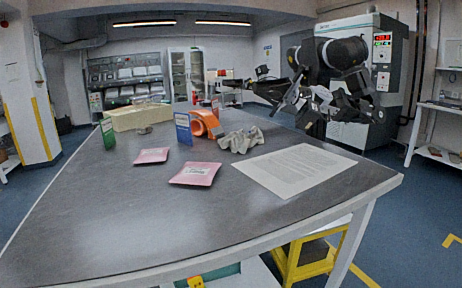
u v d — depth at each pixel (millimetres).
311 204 377
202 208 385
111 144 755
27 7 1908
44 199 398
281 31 4874
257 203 394
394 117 2505
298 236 335
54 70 4424
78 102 4759
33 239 275
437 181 1745
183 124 716
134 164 589
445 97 1982
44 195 414
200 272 275
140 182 485
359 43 518
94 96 4524
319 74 660
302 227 330
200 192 440
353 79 558
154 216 362
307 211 358
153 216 362
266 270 877
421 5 1915
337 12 3231
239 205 391
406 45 2175
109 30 4564
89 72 4603
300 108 488
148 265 255
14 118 2167
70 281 212
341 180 452
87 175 522
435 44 1927
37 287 195
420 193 1601
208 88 6290
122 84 4745
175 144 749
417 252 1007
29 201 1703
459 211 1255
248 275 856
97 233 309
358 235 540
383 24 1898
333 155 590
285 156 602
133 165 583
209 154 645
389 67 1791
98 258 258
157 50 5357
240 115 1190
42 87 2470
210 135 782
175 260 266
